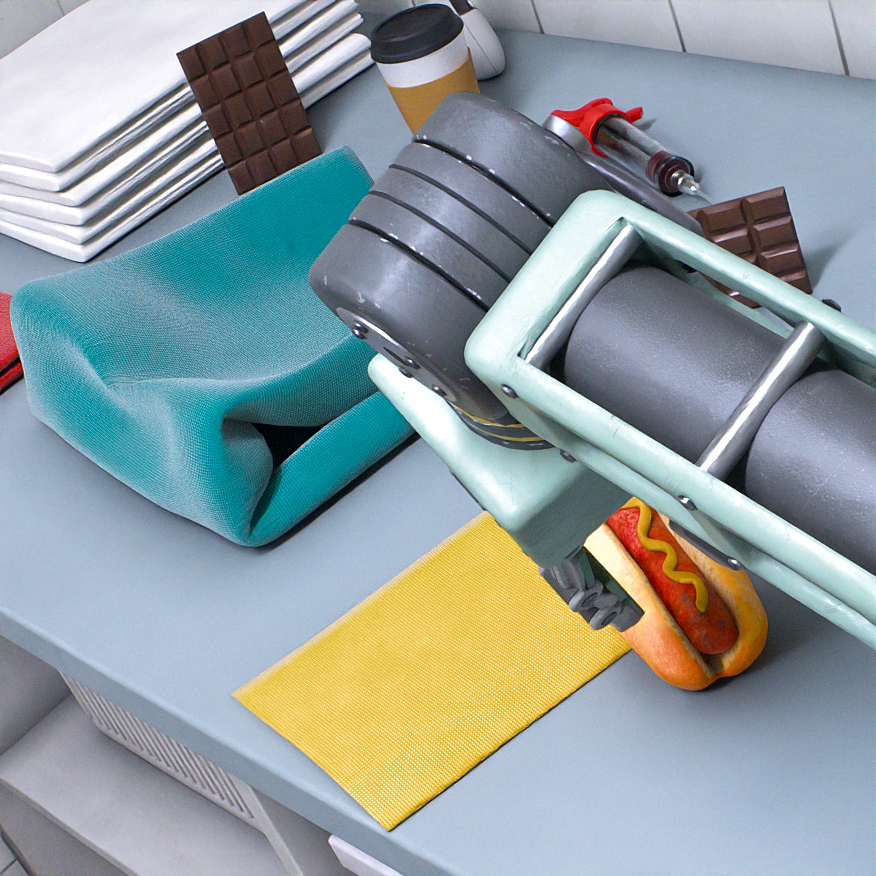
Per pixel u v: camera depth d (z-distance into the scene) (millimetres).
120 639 1016
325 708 925
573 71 1401
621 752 858
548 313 494
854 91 1267
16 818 1809
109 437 1109
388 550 1014
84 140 1333
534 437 605
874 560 459
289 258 1240
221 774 1572
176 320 1165
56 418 1146
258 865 1578
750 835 802
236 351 1163
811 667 868
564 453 533
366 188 1268
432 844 844
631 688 887
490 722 890
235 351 1162
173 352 1137
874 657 862
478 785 864
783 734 841
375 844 876
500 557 979
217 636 996
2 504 1153
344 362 1042
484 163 510
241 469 1009
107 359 1104
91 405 1130
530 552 639
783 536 453
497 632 937
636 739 861
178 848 1618
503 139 511
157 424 1069
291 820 1143
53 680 1800
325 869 1176
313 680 943
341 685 935
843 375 481
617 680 893
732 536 486
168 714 967
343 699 927
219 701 956
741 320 494
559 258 501
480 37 1394
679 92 1330
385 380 628
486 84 1423
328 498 1054
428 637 946
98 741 1753
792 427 468
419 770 877
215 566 1044
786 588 496
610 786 843
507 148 511
